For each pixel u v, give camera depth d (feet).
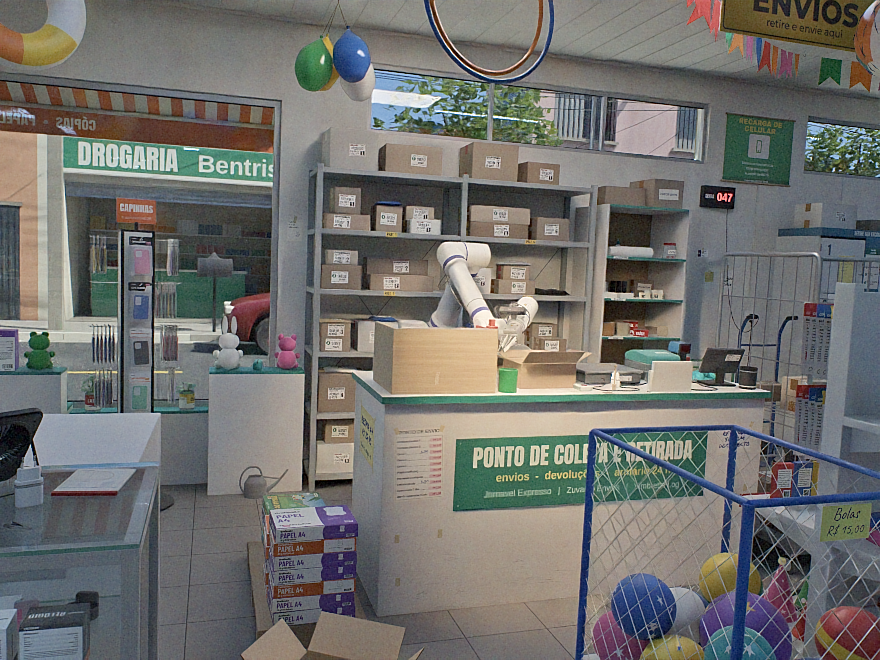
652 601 5.929
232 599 10.132
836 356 5.942
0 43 9.946
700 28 14.741
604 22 14.628
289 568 8.743
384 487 9.671
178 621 9.466
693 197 18.414
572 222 17.520
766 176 18.933
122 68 14.407
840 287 5.914
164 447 14.882
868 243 18.085
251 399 14.500
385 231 15.055
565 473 10.414
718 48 15.995
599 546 10.709
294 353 15.913
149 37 14.493
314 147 15.616
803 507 6.709
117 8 14.281
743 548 4.583
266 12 14.896
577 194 16.676
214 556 11.542
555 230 16.058
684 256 16.824
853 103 19.553
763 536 12.170
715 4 11.186
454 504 9.967
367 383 10.435
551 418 10.282
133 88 14.587
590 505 6.484
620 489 10.702
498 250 17.045
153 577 4.955
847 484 6.015
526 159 17.028
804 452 6.044
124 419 7.143
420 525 9.869
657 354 11.842
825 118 19.452
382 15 14.777
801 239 18.248
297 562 8.766
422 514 9.862
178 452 14.970
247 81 15.099
